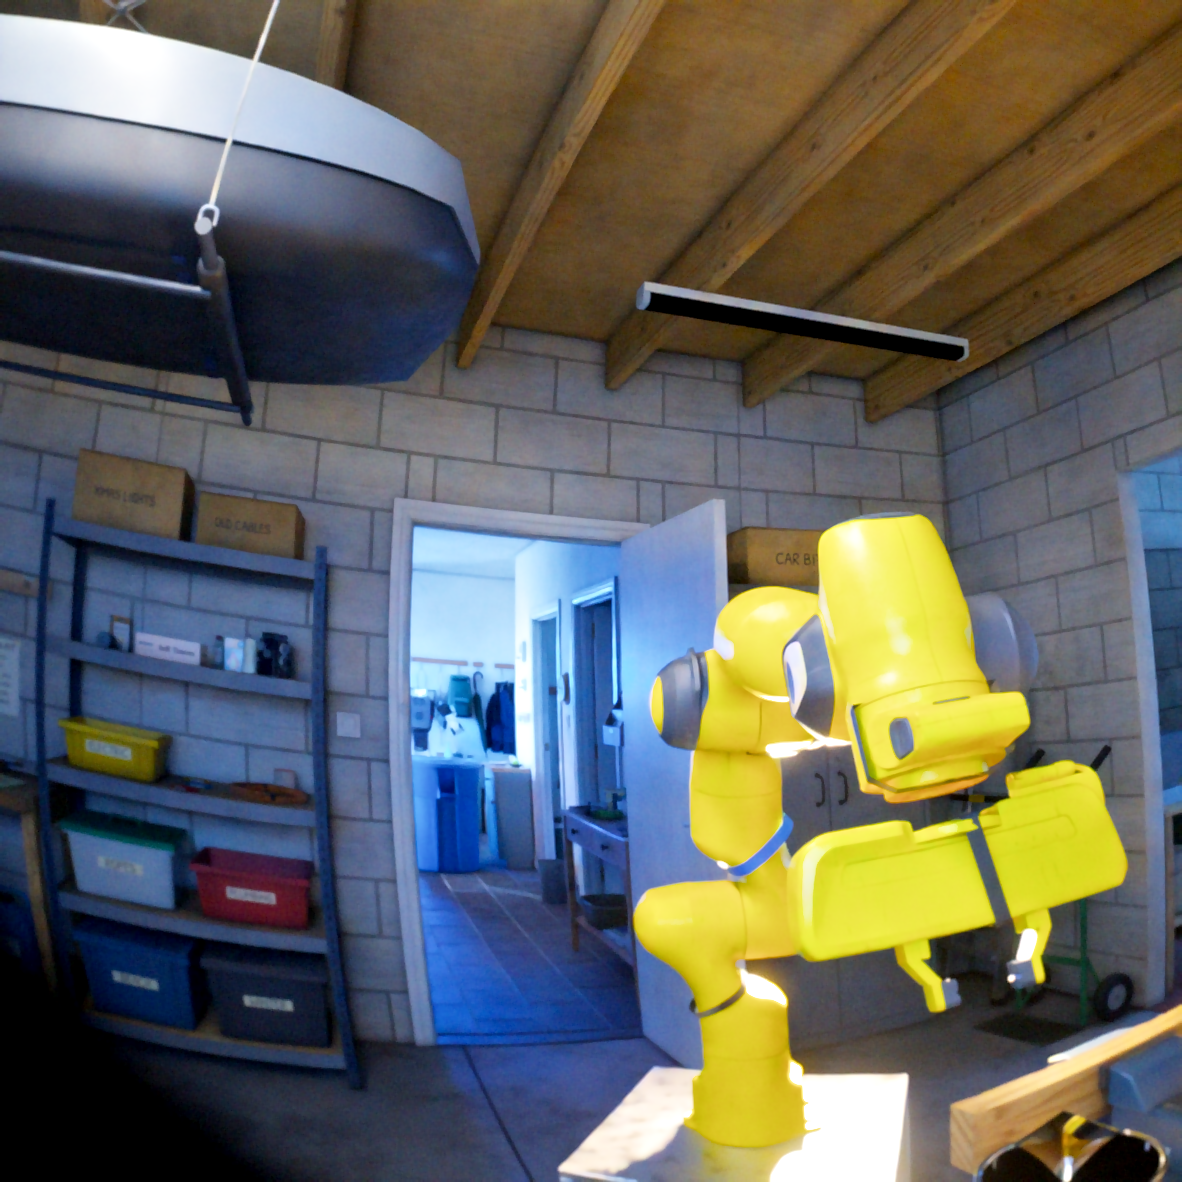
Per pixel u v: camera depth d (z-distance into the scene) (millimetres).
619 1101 2020
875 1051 2481
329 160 1240
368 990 2264
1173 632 4650
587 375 3594
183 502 2342
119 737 1923
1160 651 4554
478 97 2179
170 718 2321
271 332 1424
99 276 1050
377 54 1974
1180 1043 589
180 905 1868
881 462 4123
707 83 2208
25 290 1159
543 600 6331
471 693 7974
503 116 2264
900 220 2891
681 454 3670
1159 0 1944
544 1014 2782
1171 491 5025
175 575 2518
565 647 5658
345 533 2903
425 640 8110
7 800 1519
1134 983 2595
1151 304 3288
